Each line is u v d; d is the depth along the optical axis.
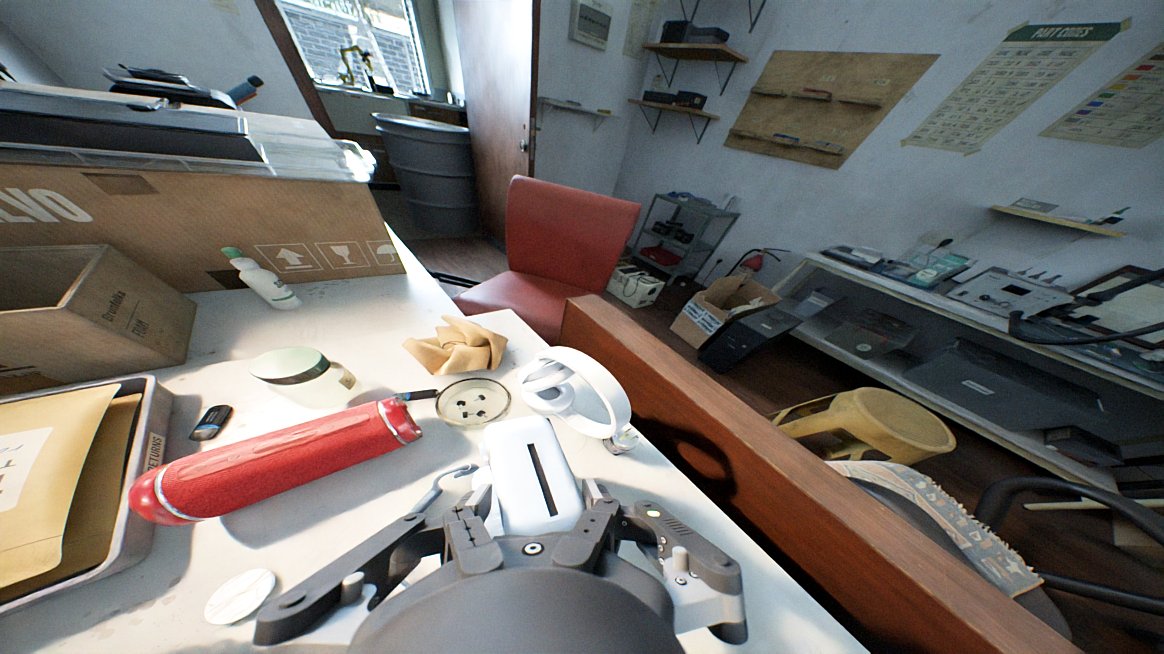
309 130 0.702
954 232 1.359
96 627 0.196
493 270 2.081
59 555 0.193
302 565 0.237
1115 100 0.973
